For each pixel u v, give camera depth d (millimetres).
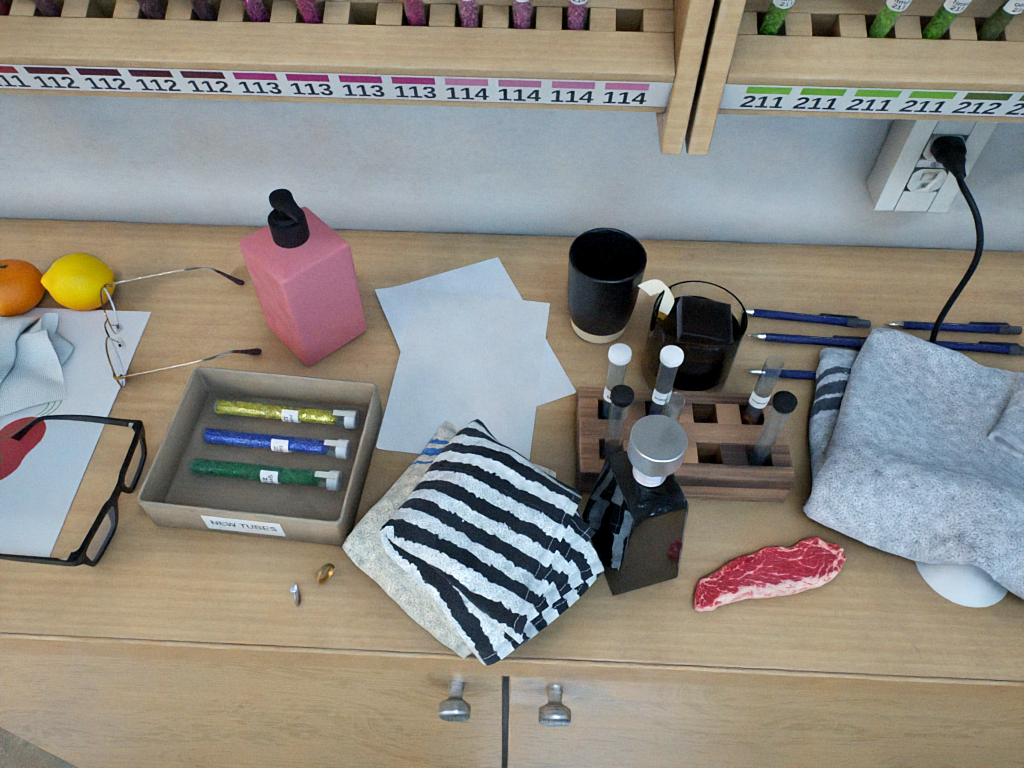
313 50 624
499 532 646
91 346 845
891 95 624
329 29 630
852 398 756
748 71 612
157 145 874
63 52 627
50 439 775
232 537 714
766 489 718
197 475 749
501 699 791
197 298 888
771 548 698
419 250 933
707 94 626
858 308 879
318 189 912
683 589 685
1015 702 721
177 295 890
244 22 633
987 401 770
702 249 935
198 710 879
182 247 936
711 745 895
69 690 839
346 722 890
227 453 763
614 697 767
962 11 625
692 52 599
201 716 899
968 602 675
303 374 824
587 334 834
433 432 780
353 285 797
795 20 626
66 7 640
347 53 623
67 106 839
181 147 874
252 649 655
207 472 738
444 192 907
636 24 648
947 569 680
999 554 628
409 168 882
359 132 848
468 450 699
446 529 637
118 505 733
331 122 840
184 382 818
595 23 628
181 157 885
